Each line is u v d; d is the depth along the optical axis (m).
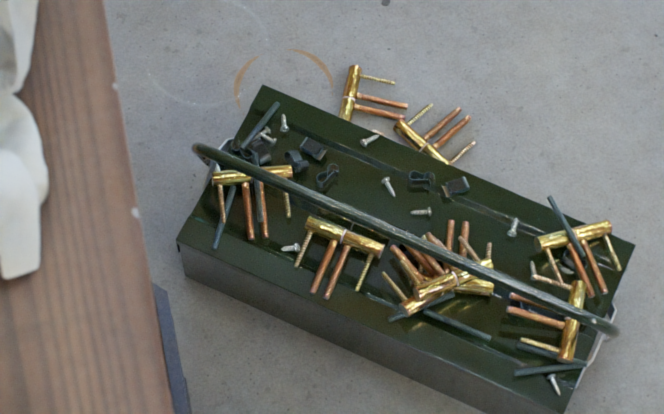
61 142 0.740
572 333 1.521
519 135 1.755
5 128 0.739
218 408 1.620
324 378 1.635
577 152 1.748
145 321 0.704
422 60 1.793
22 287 0.710
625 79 1.787
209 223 1.594
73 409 0.687
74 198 0.729
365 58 1.792
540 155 1.745
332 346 1.649
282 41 1.800
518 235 1.597
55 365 0.695
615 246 1.588
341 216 1.500
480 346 1.543
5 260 0.700
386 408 1.623
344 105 1.750
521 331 1.553
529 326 1.555
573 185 1.731
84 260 0.716
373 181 1.620
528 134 1.756
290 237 1.591
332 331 1.615
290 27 1.808
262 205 1.586
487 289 1.550
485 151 1.746
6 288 0.710
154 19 1.809
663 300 1.677
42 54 0.760
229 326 1.657
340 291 1.563
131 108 1.761
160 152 1.739
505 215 1.601
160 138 1.746
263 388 1.629
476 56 1.796
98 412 0.687
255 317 1.661
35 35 0.764
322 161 1.628
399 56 1.794
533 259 1.587
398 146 1.630
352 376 1.636
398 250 1.563
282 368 1.638
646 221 1.714
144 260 0.719
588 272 1.582
